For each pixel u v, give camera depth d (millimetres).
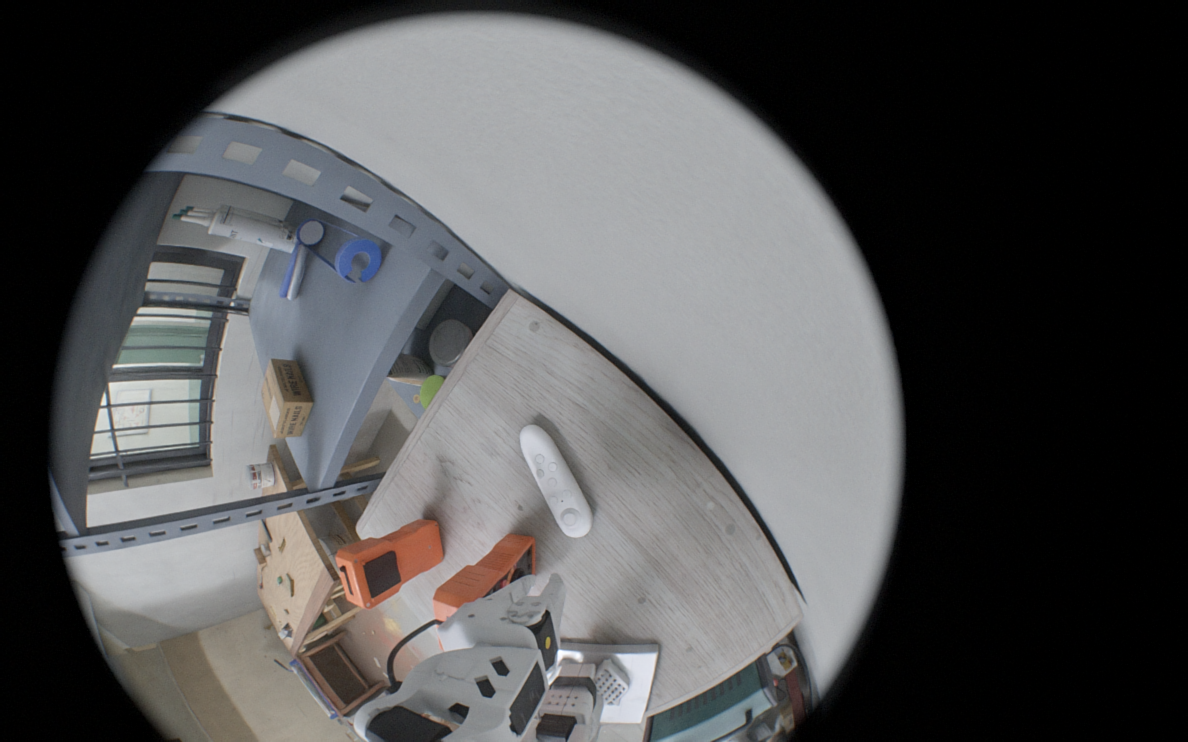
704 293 53
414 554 331
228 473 985
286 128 60
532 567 301
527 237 121
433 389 646
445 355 599
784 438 63
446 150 65
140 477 579
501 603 144
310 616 1035
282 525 1036
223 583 1415
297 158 84
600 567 269
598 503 268
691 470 217
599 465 265
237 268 551
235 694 1217
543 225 93
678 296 67
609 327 178
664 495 232
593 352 259
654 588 237
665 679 218
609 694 231
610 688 227
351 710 1763
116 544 101
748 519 182
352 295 306
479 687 90
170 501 745
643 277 76
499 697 79
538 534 305
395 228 263
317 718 1614
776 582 154
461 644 134
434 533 369
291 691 1697
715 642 189
